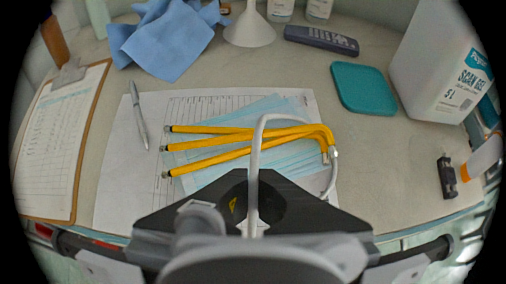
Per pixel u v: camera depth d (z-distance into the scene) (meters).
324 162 0.256
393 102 0.332
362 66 0.368
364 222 0.079
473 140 0.311
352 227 0.076
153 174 0.253
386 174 0.272
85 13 0.413
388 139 0.301
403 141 0.302
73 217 0.207
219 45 0.381
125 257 0.064
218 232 0.068
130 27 0.371
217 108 0.306
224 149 0.261
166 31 0.313
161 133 0.282
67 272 0.767
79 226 0.207
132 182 0.245
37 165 0.232
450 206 0.247
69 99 0.302
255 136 0.152
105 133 0.277
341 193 0.256
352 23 0.478
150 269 0.061
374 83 0.356
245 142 0.268
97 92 0.312
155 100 0.309
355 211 0.245
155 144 0.273
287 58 0.372
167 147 0.240
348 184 0.263
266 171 0.143
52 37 0.277
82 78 0.325
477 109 0.325
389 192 0.259
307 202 0.100
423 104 0.282
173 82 0.328
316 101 0.326
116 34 0.322
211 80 0.334
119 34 0.329
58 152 0.248
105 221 0.216
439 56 0.217
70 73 0.324
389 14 0.471
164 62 0.341
